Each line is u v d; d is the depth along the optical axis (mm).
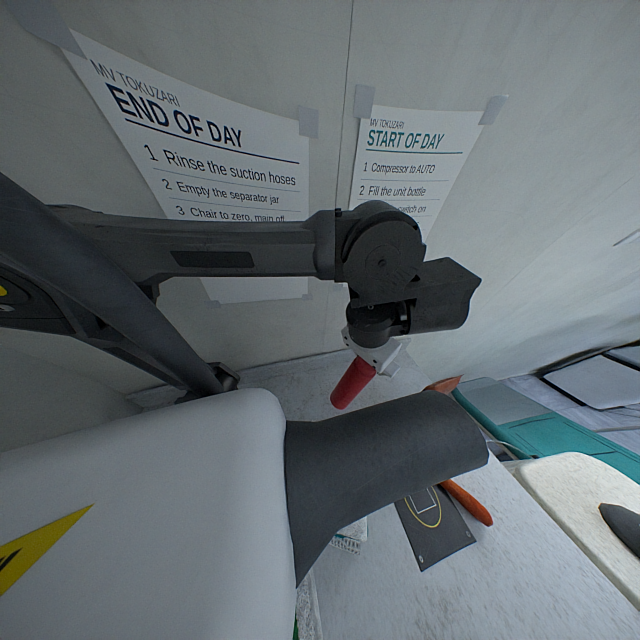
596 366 1401
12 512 90
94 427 118
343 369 562
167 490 90
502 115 264
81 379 361
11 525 88
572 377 1491
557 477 497
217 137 197
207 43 172
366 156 239
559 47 246
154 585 75
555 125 296
